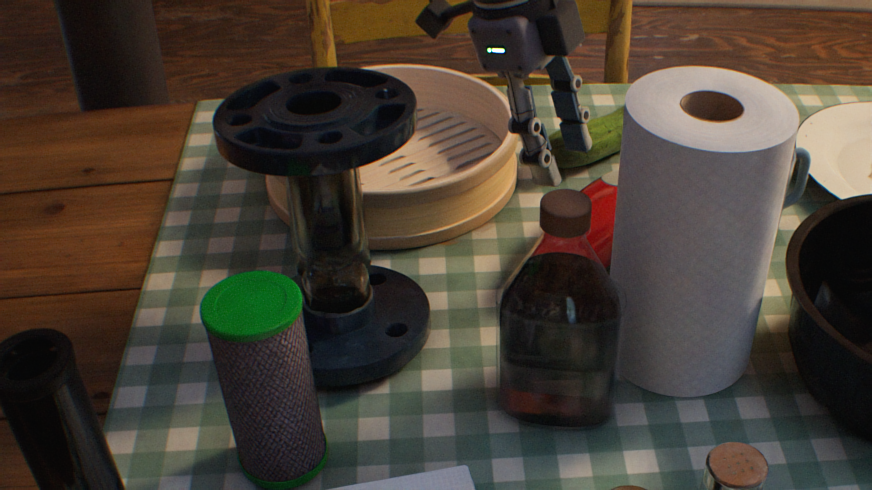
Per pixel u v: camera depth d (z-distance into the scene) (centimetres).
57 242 95.7
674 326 79.3
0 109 258.0
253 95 76.8
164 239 96.3
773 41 299.6
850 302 92.9
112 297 90.2
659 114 71.1
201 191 102.1
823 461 80.3
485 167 95.3
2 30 293.2
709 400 84.4
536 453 79.4
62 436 53.9
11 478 74.9
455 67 277.4
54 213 99.1
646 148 70.4
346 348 82.5
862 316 91.3
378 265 94.6
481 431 80.8
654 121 70.3
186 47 283.3
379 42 287.0
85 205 100.2
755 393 85.2
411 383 84.1
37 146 108.0
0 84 268.1
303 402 71.2
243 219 98.9
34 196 101.2
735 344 82.0
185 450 77.8
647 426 82.0
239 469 76.8
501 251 96.8
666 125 70.1
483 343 87.8
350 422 80.7
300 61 277.7
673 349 80.9
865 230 91.2
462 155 105.6
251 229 97.8
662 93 73.3
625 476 78.3
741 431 82.1
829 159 109.2
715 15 310.2
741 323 80.6
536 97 117.7
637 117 70.6
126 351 85.2
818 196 106.3
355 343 83.0
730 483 66.8
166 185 103.0
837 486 78.5
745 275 76.8
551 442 80.3
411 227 95.1
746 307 79.7
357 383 82.0
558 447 80.0
